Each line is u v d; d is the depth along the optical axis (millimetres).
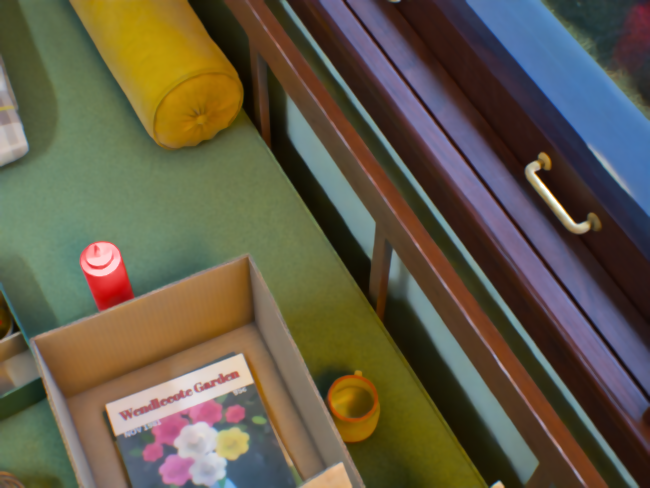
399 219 1278
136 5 1609
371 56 1235
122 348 1382
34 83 1739
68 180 1635
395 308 1650
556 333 1050
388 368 1470
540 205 1124
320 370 1461
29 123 1695
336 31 1260
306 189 1833
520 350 1254
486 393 1430
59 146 1671
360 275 1753
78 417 1413
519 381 1163
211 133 1657
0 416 1406
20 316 1504
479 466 1602
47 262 1552
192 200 1616
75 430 1377
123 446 1380
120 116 1704
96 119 1701
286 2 1495
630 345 1035
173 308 1353
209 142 1676
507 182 1139
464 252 1283
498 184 1138
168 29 1582
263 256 1564
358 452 1398
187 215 1601
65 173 1642
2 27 1803
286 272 1549
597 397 1028
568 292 1070
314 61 1494
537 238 1101
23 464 1388
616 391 1008
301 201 1639
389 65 1229
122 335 1352
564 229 1107
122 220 1594
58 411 1227
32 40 1789
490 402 1431
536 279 1074
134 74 1582
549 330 1062
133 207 1608
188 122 1596
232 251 1567
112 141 1677
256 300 1402
